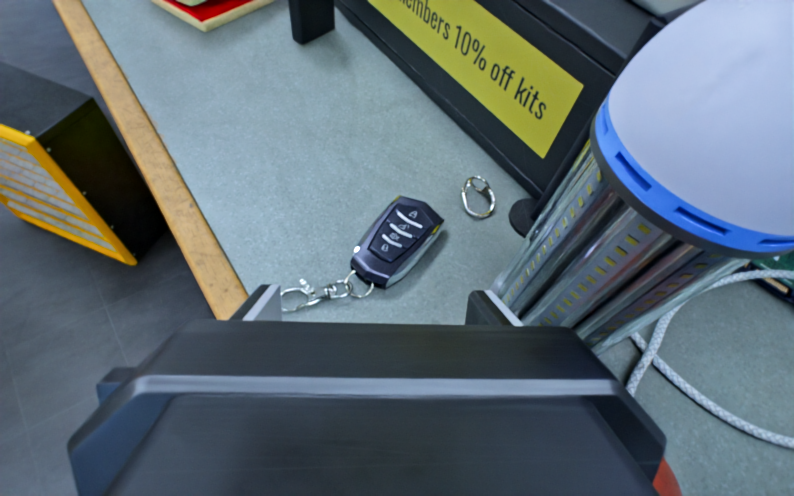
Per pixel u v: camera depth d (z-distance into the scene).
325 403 0.074
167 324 1.112
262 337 0.089
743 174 0.087
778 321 0.238
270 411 0.071
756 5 0.085
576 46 0.196
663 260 0.123
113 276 1.165
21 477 0.897
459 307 0.217
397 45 0.308
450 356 0.086
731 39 0.085
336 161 0.261
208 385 0.074
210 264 0.213
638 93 0.101
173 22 0.317
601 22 0.191
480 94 0.260
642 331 0.223
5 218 1.219
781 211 0.090
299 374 0.077
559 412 0.075
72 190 0.912
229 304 0.203
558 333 0.098
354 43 0.331
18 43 1.626
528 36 0.213
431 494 0.057
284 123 0.273
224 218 0.229
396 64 0.320
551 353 0.090
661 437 0.086
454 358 0.086
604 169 0.114
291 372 0.078
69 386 1.003
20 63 1.569
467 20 0.241
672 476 0.137
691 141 0.091
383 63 0.322
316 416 0.070
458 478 0.060
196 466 0.059
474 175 0.269
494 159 0.278
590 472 0.062
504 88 0.242
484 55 0.243
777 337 0.232
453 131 0.290
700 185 0.093
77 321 1.087
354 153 0.267
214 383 0.074
